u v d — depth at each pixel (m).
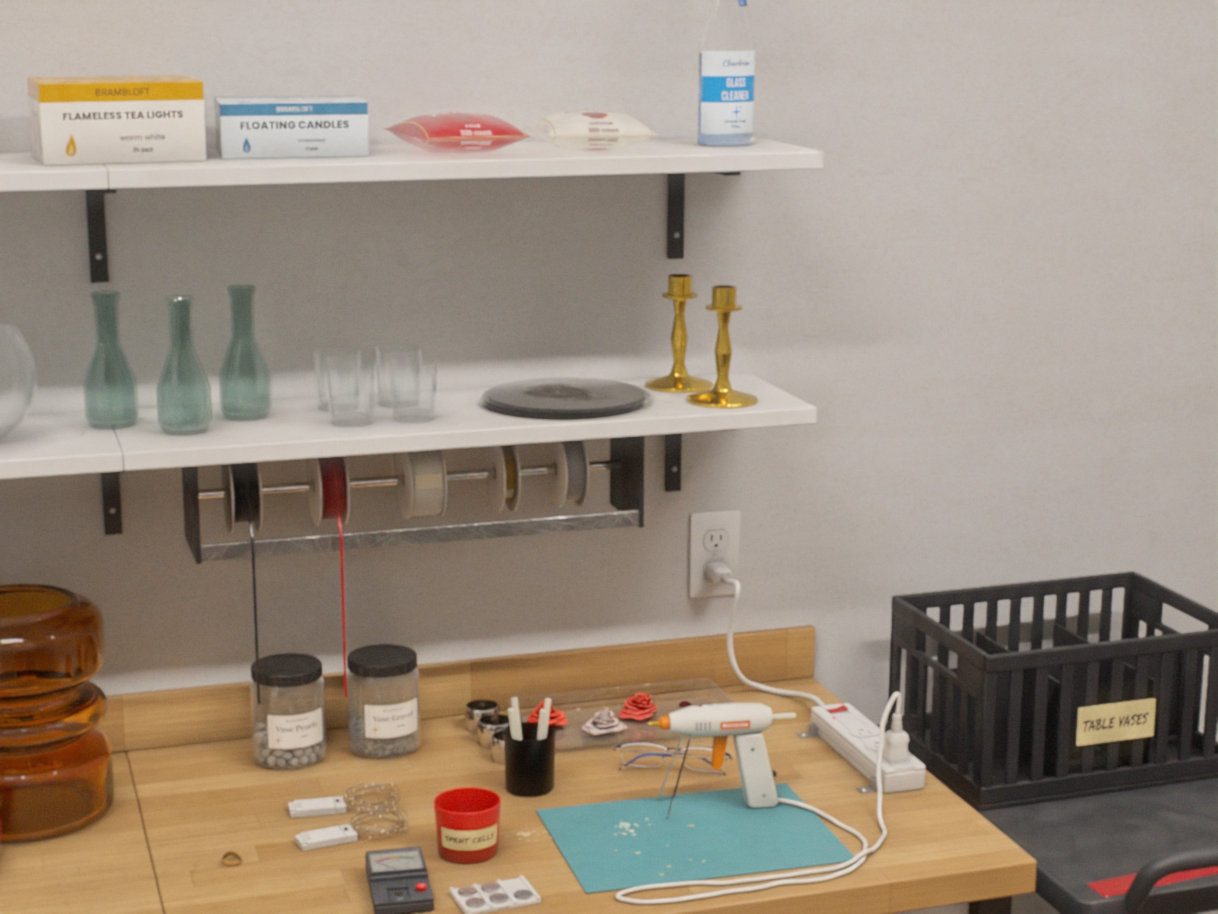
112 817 2.294
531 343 2.543
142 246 2.372
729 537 2.681
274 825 2.275
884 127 2.624
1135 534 2.880
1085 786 2.564
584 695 2.655
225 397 2.441
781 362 2.653
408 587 2.565
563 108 2.489
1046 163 2.707
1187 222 2.793
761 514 2.693
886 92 2.614
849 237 2.643
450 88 2.441
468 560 2.582
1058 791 2.553
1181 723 2.594
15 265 2.333
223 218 2.393
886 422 2.720
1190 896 2.295
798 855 2.200
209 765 2.443
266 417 2.360
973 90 2.651
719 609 2.706
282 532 2.499
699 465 2.650
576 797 2.355
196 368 2.423
